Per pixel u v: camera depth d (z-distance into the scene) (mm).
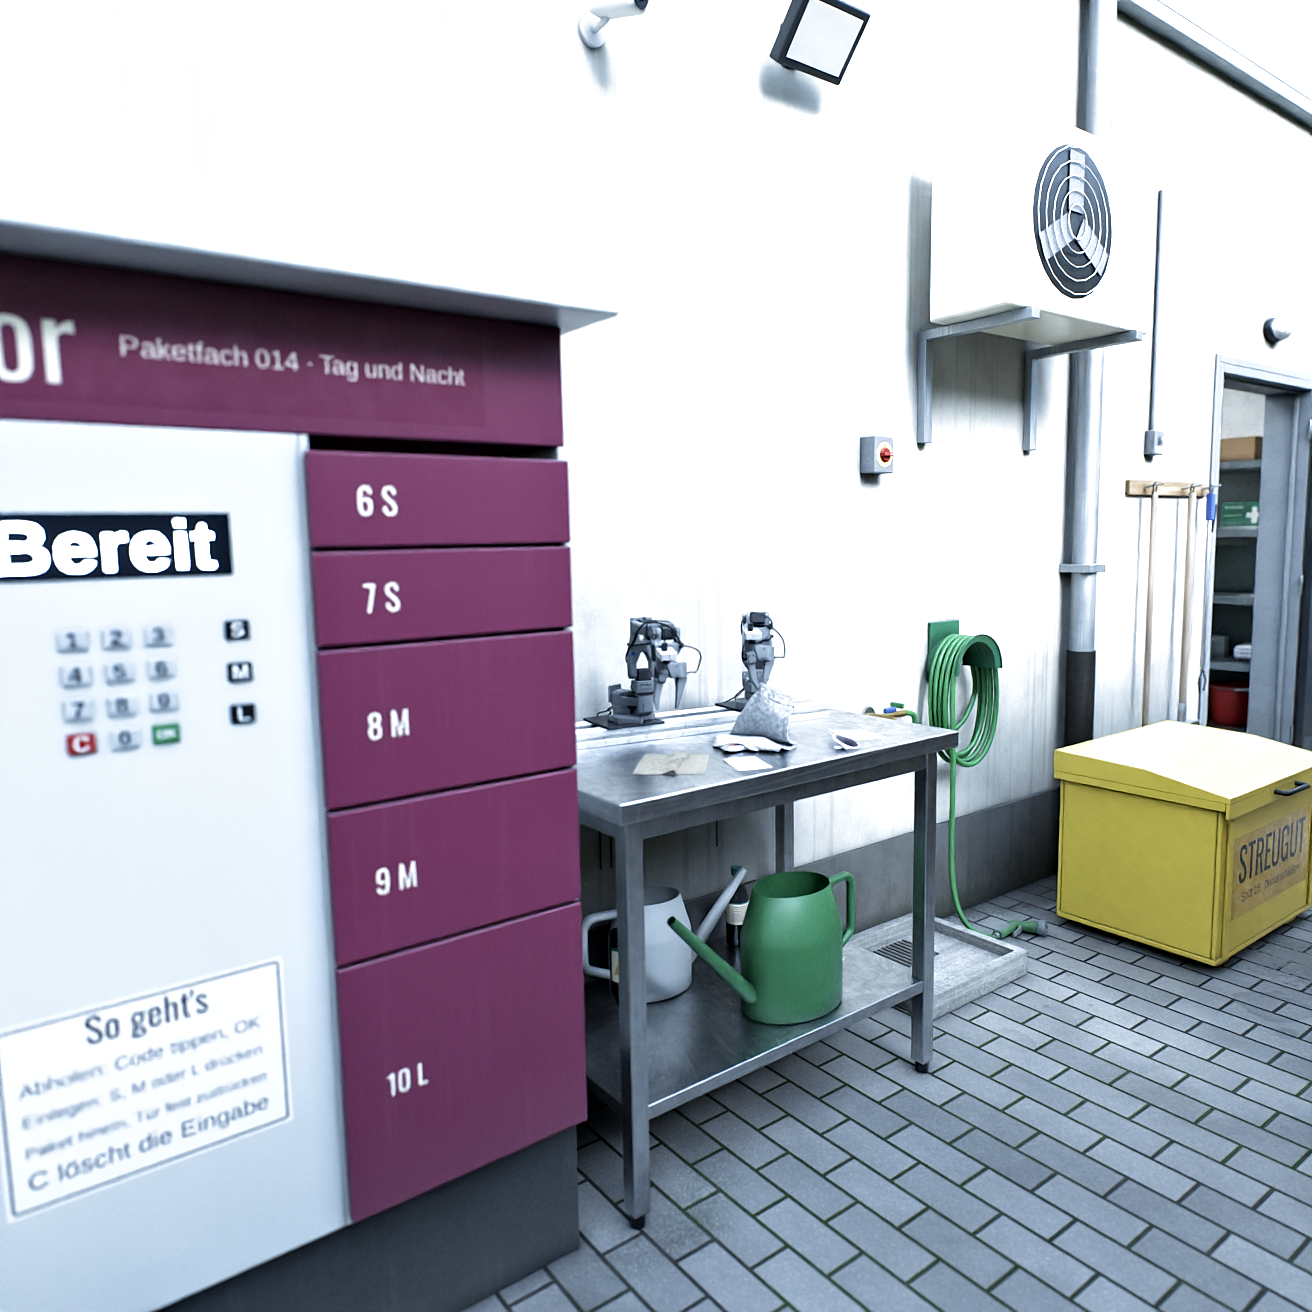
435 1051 1559
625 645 2468
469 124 2100
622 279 2370
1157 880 3000
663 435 2485
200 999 1353
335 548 1435
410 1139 1545
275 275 1273
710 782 1864
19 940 1216
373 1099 1501
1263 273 4490
